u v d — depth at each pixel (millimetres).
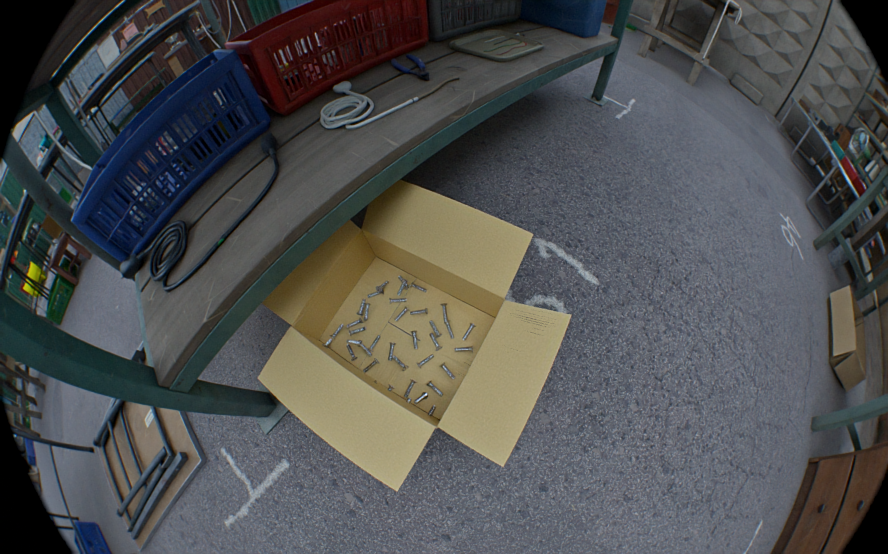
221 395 322
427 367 505
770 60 907
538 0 571
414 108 383
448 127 390
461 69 449
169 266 258
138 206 246
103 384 116
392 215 485
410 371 502
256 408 404
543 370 342
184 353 225
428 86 417
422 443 351
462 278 465
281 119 405
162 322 235
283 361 400
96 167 208
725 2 564
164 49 1501
